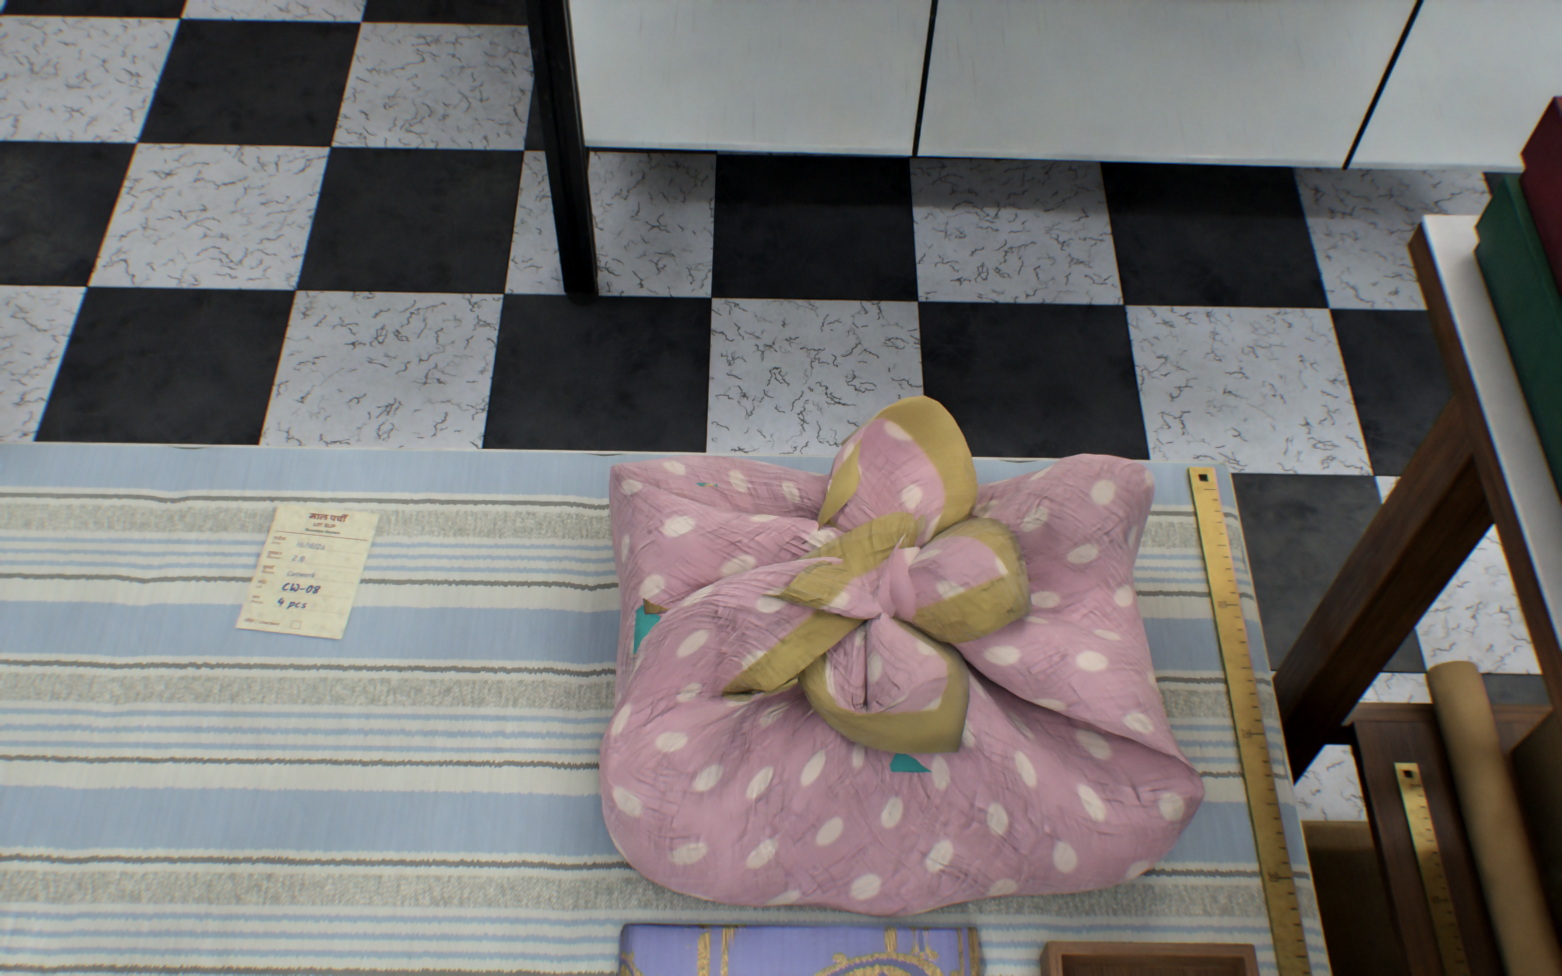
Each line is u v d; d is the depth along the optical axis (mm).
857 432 977
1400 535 1074
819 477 1002
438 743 1011
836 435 1725
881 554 912
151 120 1994
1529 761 1271
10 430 1707
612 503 1009
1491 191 1968
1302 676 1259
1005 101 1706
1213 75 1738
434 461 1136
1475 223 930
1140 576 1091
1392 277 1879
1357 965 1379
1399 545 1075
